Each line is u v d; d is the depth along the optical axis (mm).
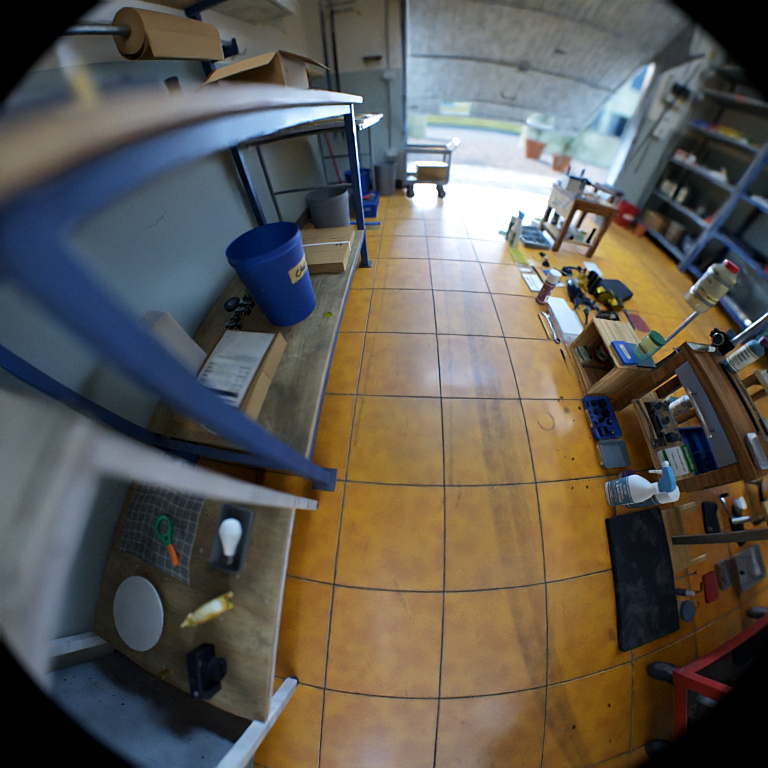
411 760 277
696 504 571
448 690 401
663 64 735
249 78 431
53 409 108
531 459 778
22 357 274
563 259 1503
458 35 1216
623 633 390
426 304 1228
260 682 301
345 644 491
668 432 642
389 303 1242
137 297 592
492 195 2258
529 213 1990
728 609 313
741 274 1097
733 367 415
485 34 1159
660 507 603
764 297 917
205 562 448
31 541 64
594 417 838
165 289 703
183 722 209
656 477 667
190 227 765
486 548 631
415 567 616
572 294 1210
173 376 201
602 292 1181
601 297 1198
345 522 698
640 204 1925
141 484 547
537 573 568
